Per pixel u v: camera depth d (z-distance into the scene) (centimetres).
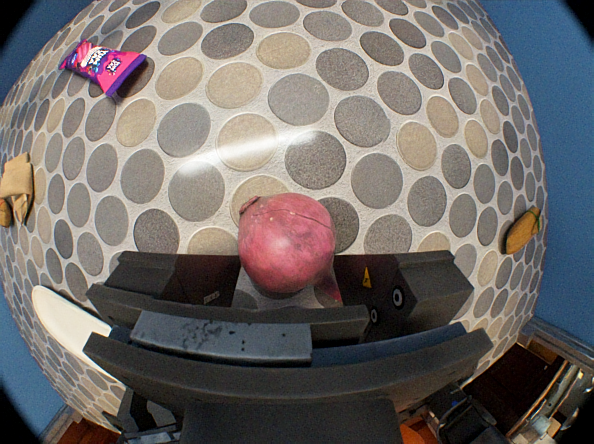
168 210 17.5
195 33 15.7
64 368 16.9
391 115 18.7
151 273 5.4
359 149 18.7
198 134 17.1
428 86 18.8
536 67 15.5
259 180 18.1
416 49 18.2
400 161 19.3
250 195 18.2
